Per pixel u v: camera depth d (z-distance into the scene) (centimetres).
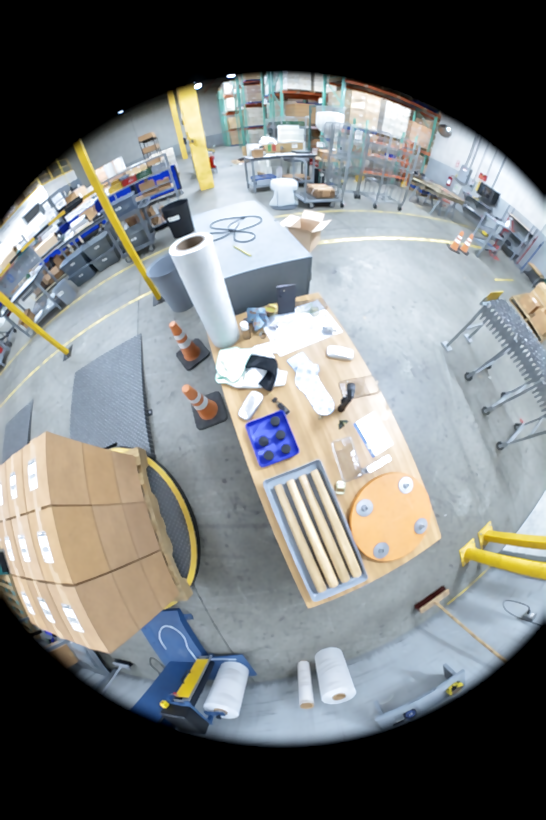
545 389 90.1
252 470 71.6
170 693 45.2
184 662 91.9
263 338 87.6
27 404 183.2
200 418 169.5
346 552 58.9
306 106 283.2
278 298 82.0
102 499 91.3
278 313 90.6
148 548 109.3
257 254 83.2
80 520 68.3
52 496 57.5
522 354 105.1
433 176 352.3
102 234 221.4
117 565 76.4
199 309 64.8
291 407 78.2
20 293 151.4
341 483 68.9
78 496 74.2
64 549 50.4
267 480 69.0
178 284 175.0
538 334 194.8
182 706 36.6
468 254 265.9
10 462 59.6
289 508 64.8
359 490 68.5
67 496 66.8
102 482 97.1
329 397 78.7
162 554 120.0
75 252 214.6
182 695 46.1
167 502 143.5
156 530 125.7
